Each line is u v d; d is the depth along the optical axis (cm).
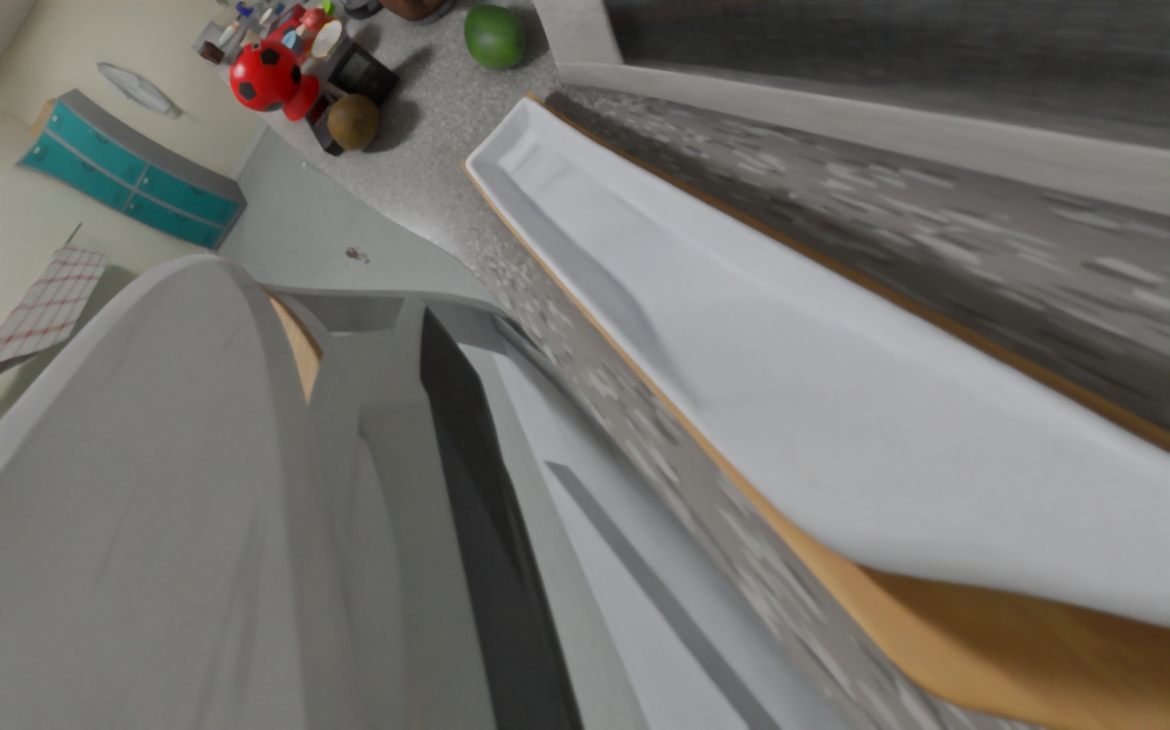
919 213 10.3
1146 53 7.2
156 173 159.0
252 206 178.9
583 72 13.9
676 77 10.6
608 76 12.7
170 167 171.5
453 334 36.6
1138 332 9.4
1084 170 8.9
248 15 187.1
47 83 162.5
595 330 11.3
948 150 9.5
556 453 39.3
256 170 211.5
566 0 10.9
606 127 13.5
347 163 35.5
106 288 93.2
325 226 118.2
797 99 9.6
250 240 149.4
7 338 72.5
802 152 11.1
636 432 10.6
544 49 21.5
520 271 12.9
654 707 32.2
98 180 135.8
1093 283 9.6
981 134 8.8
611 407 10.9
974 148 9.2
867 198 10.5
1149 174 8.6
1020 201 10.1
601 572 33.7
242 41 110.8
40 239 96.0
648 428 10.5
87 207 121.4
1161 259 9.6
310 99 53.4
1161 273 9.5
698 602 34.9
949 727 9.0
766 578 9.7
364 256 87.3
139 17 212.6
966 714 9.0
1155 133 8.1
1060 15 6.9
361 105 31.8
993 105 8.2
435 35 37.8
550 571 44.3
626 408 10.8
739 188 11.1
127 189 145.2
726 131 11.8
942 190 10.4
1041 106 8.5
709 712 31.2
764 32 8.5
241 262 135.3
